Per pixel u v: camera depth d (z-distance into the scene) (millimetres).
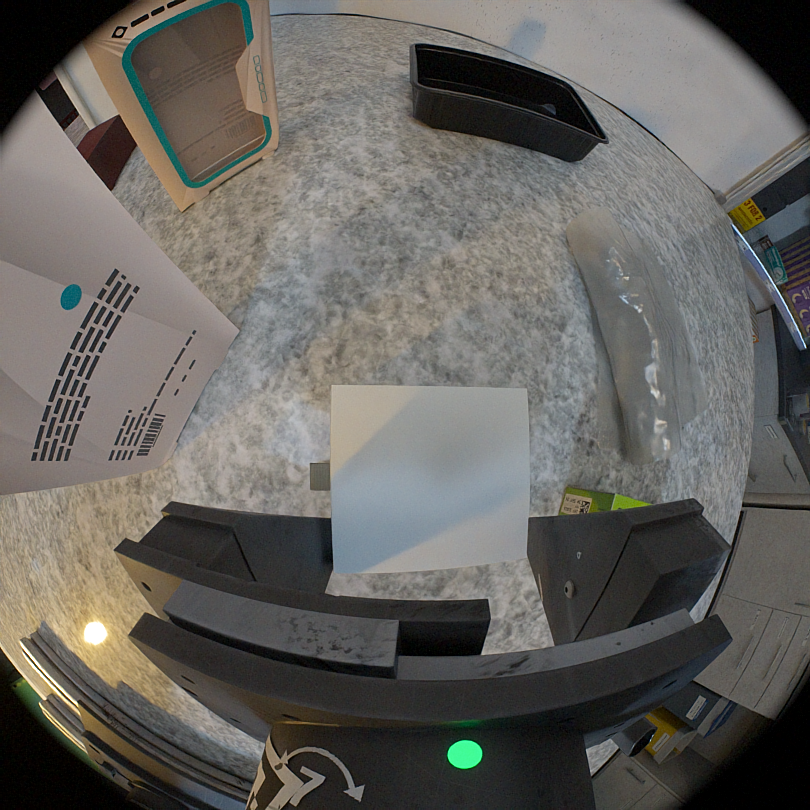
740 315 245
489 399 139
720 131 185
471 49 252
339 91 203
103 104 113
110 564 131
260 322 167
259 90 121
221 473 153
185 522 63
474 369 180
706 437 205
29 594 100
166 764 74
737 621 712
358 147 193
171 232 165
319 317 172
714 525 197
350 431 129
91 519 133
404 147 198
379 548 124
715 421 209
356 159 191
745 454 216
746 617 672
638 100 247
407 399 134
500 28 230
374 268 180
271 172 181
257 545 71
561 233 205
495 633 160
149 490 144
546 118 172
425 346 177
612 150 245
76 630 110
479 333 183
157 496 145
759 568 752
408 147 199
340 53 217
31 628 90
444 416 135
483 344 182
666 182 258
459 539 129
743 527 980
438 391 136
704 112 180
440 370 177
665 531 52
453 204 195
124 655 118
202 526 63
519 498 135
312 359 168
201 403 156
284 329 168
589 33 172
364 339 173
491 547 130
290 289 172
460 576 163
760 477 814
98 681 103
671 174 267
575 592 77
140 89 62
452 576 163
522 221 201
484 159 207
